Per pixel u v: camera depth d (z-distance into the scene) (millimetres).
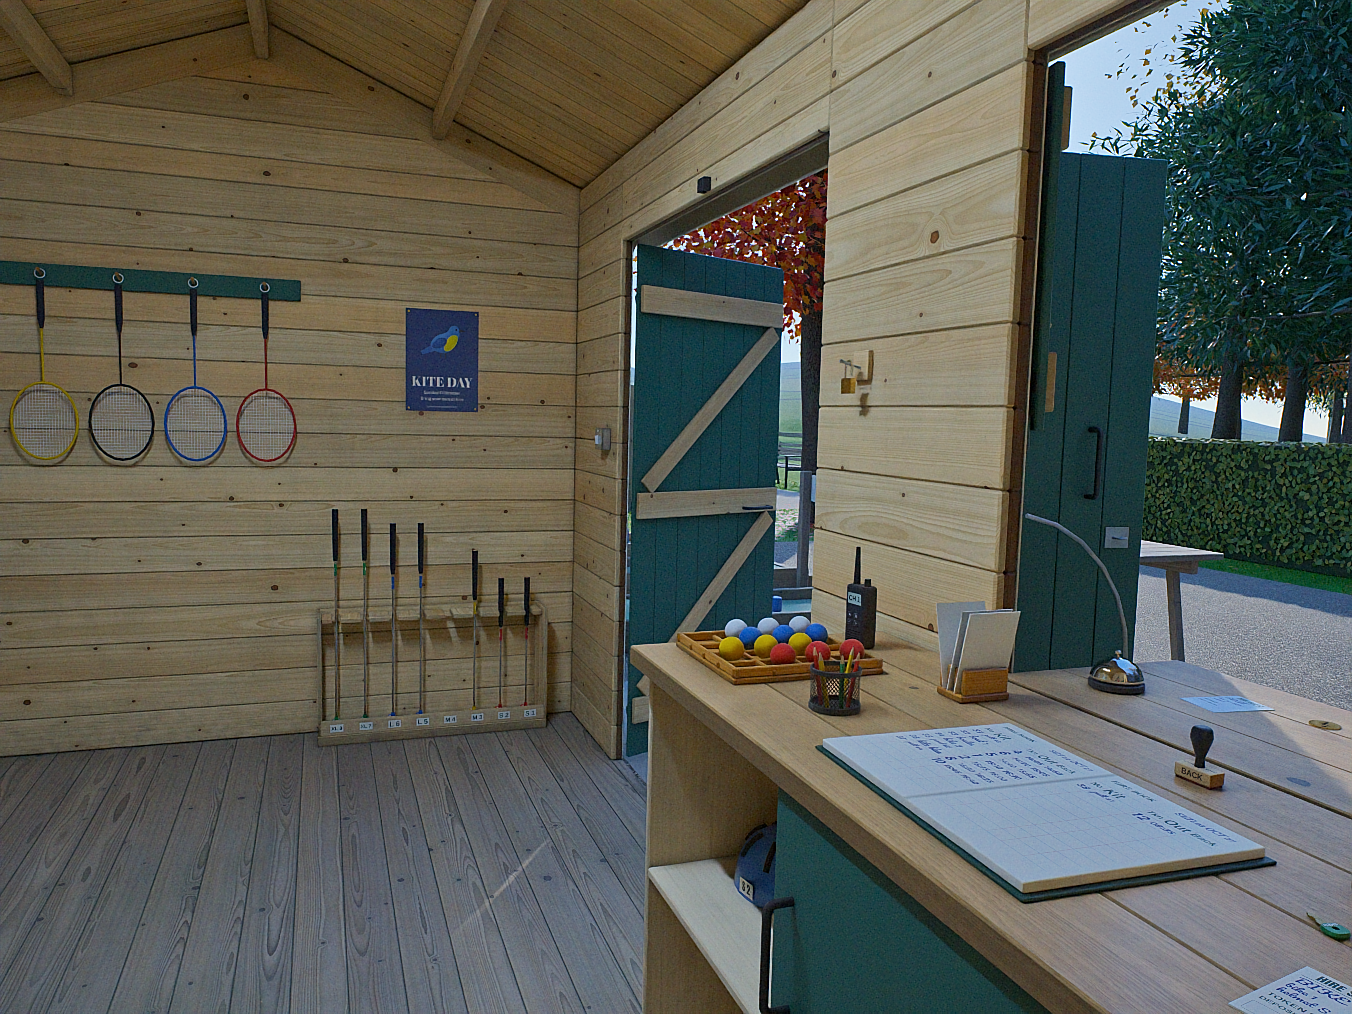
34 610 3697
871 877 1029
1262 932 824
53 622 3722
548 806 3381
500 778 3627
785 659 1586
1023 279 1605
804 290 12336
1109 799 1069
